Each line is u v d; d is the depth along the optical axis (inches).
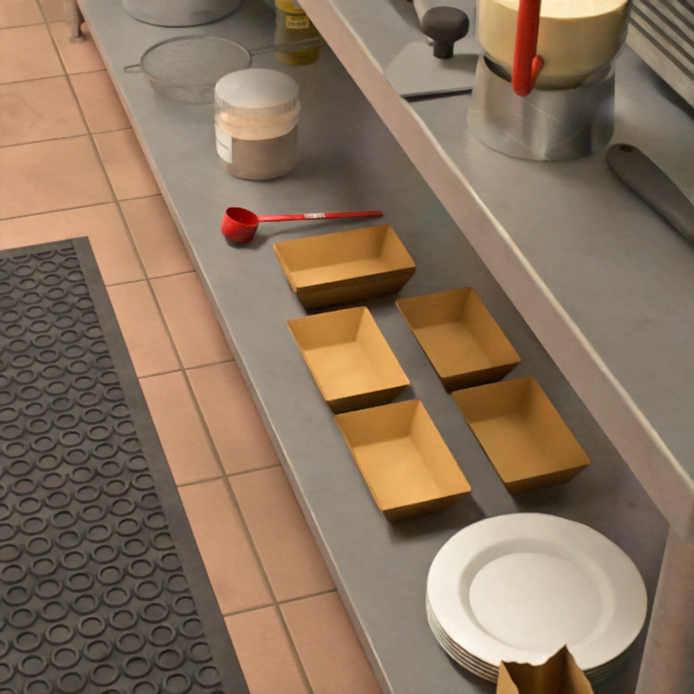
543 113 39.92
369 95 46.10
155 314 94.52
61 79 119.13
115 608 74.87
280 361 76.90
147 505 80.74
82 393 87.90
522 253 37.14
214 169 91.79
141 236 101.49
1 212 103.63
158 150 93.51
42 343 91.87
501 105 40.34
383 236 83.42
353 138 95.02
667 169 40.42
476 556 64.03
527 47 36.16
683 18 40.95
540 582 63.38
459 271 83.51
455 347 77.98
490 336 77.29
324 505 68.56
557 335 35.62
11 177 107.29
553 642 60.77
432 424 70.72
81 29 126.23
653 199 38.27
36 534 78.81
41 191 105.85
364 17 47.56
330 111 97.75
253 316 79.93
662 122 42.46
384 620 63.10
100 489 81.62
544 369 76.68
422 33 46.72
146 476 82.54
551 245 37.42
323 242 82.47
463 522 67.81
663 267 36.73
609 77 40.32
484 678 60.70
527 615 61.90
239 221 86.27
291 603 75.41
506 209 38.71
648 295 35.79
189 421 86.39
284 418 73.35
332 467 70.60
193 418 86.61
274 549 78.38
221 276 82.81
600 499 69.12
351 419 71.29
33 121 113.74
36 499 80.78
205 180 90.77
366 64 45.82
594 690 60.28
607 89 40.40
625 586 62.57
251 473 82.98
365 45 46.03
